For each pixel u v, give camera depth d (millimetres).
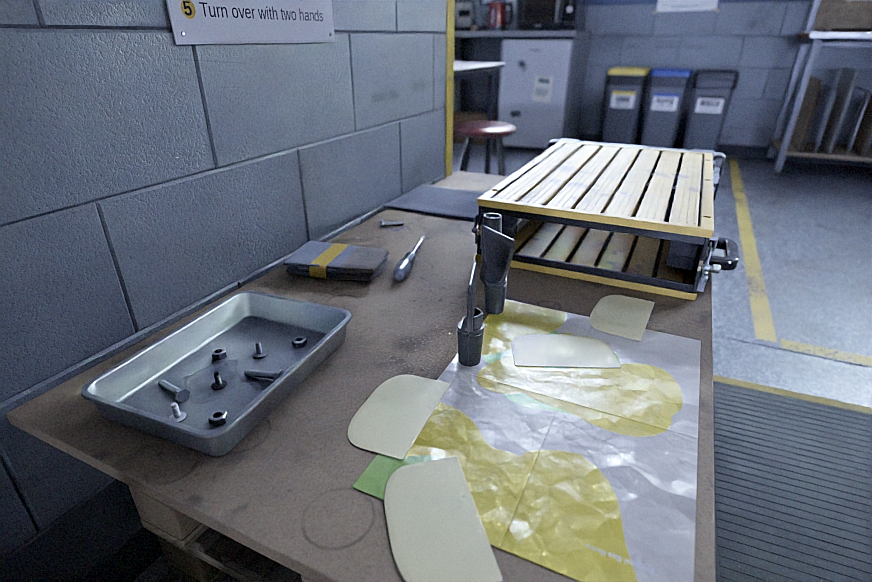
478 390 676
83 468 786
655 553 463
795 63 3695
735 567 928
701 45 3953
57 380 724
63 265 701
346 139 1226
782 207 2905
